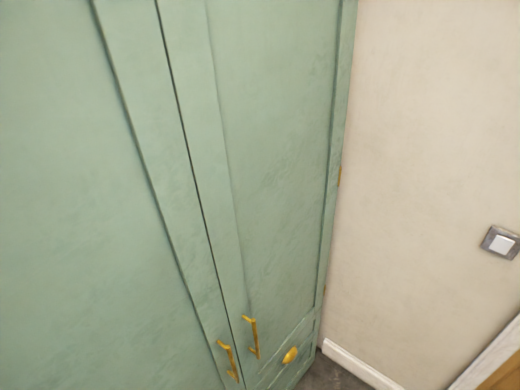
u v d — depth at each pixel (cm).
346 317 153.6
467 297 100.5
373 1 72.6
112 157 39.1
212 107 47.5
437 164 84.2
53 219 36.3
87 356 48.6
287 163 72.2
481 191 80.1
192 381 79.2
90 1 30.2
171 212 49.7
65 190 36.1
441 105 75.5
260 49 51.2
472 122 72.9
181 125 44.4
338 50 68.6
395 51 75.7
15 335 37.9
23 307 37.4
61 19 29.0
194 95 44.0
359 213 112.4
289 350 133.3
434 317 115.0
